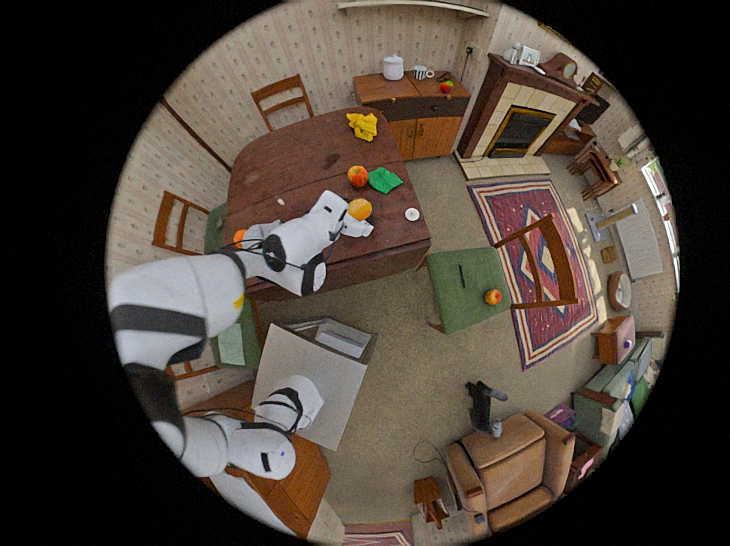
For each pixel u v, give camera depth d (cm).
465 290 89.5
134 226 43.3
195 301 13.6
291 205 68.0
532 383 120.4
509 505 53.3
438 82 90.5
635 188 98.0
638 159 74.7
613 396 71.7
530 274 138.2
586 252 144.0
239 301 20.3
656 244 82.5
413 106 94.5
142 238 49.6
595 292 135.6
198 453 10.0
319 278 39.8
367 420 116.0
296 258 31.5
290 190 69.4
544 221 62.1
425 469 105.7
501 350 126.9
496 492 60.7
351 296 134.4
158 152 52.9
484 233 145.1
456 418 116.2
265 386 56.2
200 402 62.3
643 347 82.5
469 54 75.1
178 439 5.9
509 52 54.4
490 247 95.0
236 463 18.2
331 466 105.1
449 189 152.6
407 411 117.9
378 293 135.1
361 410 117.7
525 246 76.4
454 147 153.6
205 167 103.8
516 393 119.1
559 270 60.6
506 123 113.8
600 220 150.0
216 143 100.6
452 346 127.9
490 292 83.6
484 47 61.2
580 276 138.2
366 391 120.9
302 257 33.0
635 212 91.7
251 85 73.2
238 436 22.1
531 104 92.9
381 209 67.6
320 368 58.5
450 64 94.2
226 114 83.2
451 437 112.6
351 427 114.4
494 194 152.1
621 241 133.2
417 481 100.9
